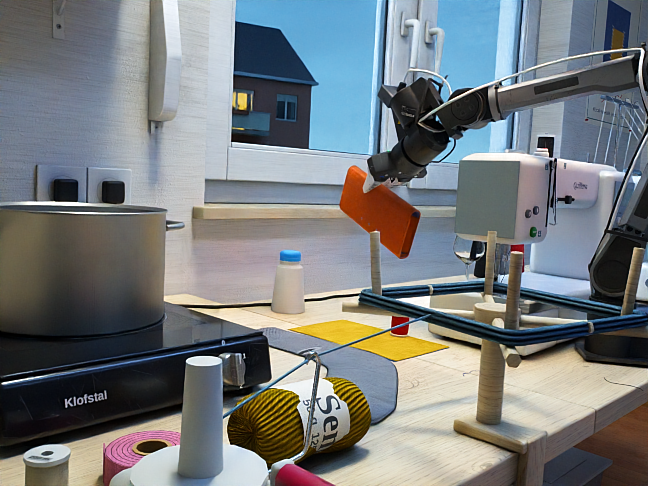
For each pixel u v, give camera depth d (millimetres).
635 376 845
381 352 897
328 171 1687
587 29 2469
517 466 585
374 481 510
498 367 607
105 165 1140
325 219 1552
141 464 397
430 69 1956
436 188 2043
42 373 548
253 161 1506
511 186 912
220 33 1404
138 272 690
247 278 1398
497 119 981
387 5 1814
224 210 1286
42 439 548
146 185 1202
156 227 714
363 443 584
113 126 1144
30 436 531
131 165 1176
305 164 1626
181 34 1222
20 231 637
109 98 1133
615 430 2699
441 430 624
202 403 377
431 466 543
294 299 1129
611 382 810
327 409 527
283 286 1128
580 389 777
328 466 533
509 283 490
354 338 972
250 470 395
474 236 962
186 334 689
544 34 2438
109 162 1145
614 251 883
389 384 748
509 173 914
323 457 550
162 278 745
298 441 505
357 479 512
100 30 1109
